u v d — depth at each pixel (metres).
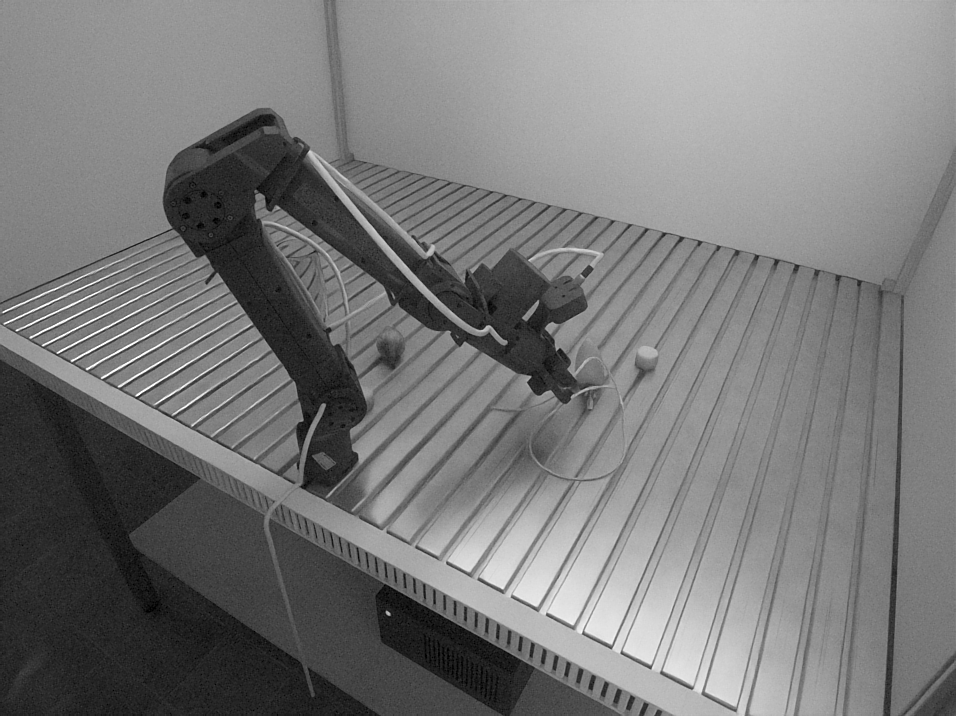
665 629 0.593
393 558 0.655
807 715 0.527
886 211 1.102
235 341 0.968
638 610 0.609
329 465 0.719
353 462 0.756
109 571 1.614
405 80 1.475
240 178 0.499
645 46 1.172
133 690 1.366
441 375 0.910
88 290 1.087
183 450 0.785
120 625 1.492
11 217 1.021
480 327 0.688
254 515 1.492
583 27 1.212
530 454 0.779
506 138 1.417
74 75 1.036
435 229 1.321
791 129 1.116
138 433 0.836
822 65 1.043
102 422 2.081
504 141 1.424
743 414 0.871
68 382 0.881
